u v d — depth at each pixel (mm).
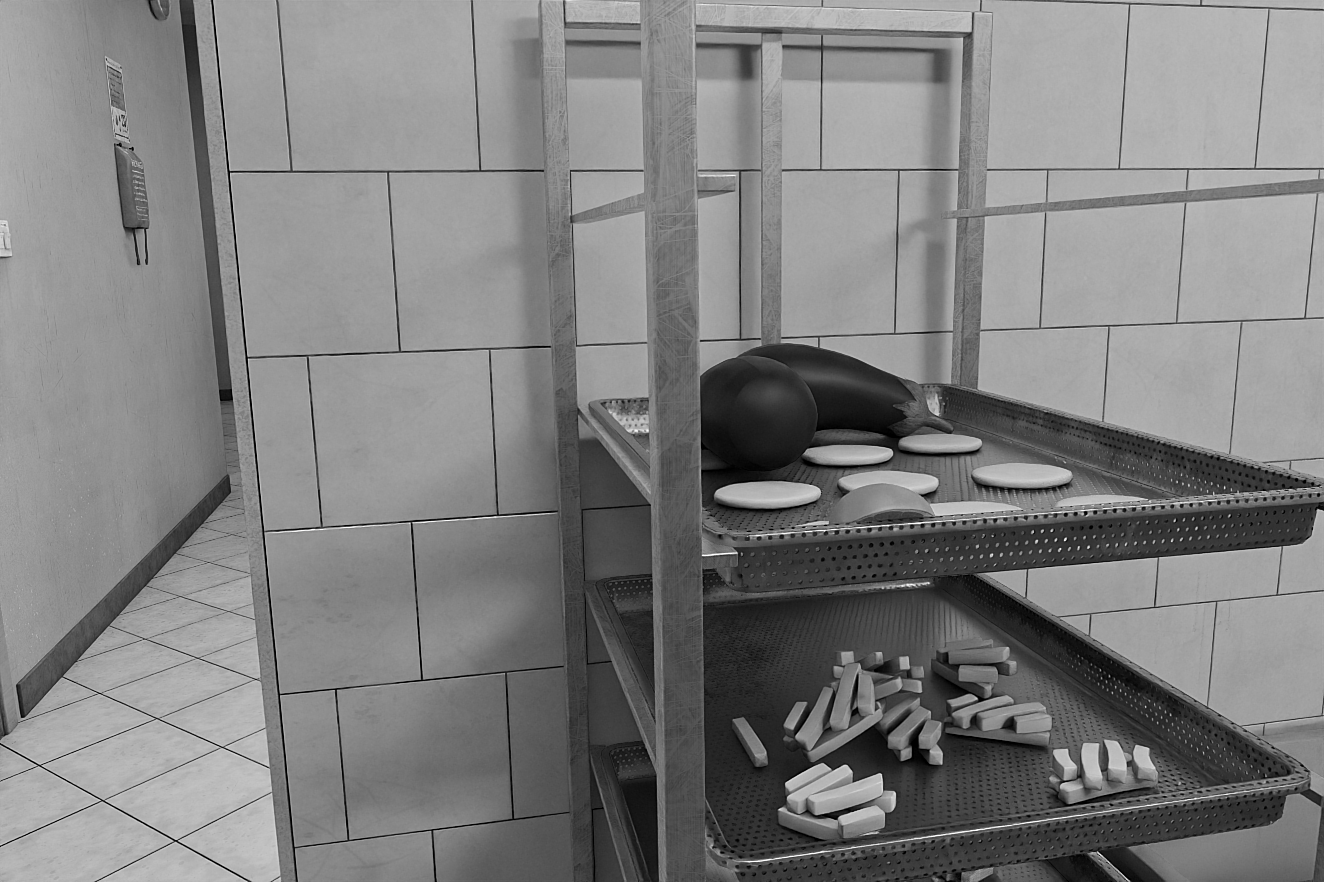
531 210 1172
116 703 2872
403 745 1257
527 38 1138
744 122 1204
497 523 1231
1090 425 959
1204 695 1495
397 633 1230
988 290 1308
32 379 2996
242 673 3064
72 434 3281
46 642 2988
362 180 1129
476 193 1157
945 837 670
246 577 3981
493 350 1193
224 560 4211
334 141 1116
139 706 2850
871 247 1265
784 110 1211
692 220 550
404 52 1114
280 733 1222
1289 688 1525
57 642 3068
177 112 4815
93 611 3343
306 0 1085
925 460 1008
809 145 1225
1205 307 1378
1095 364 1359
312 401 1161
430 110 1131
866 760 853
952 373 1268
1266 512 693
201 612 3597
